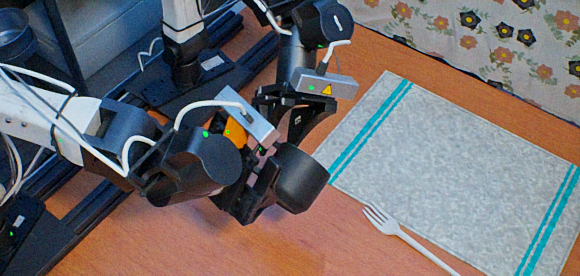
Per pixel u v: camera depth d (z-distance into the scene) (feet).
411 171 3.747
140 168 2.174
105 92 7.002
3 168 7.158
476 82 4.238
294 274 3.344
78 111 2.102
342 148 3.880
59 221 3.428
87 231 3.517
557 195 3.591
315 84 2.533
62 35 5.999
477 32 4.021
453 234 3.451
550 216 3.498
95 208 3.503
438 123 3.988
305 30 2.652
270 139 2.288
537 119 4.003
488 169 3.736
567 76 3.753
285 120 4.064
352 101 4.155
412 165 3.776
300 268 3.367
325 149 3.879
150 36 7.607
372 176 3.733
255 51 4.318
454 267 3.332
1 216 2.968
